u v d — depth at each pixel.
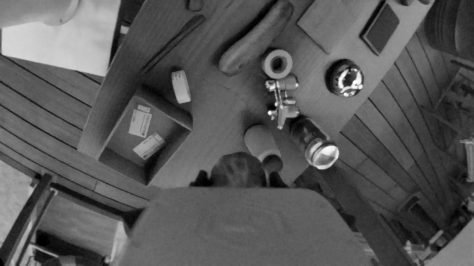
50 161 1.291
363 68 0.446
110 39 0.400
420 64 1.509
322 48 0.404
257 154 0.402
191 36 0.354
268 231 0.080
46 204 1.212
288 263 0.060
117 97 0.376
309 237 0.074
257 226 0.084
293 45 0.394
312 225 0.083
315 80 0.438
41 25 0.344
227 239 0.073
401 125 1.804
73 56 0.396
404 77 1.535
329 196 2.057
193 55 0.370
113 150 0.421
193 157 0.471
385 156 1.968
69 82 1.085
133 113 0.392
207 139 0.456
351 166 1.902
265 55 0.384
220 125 0.446
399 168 2.160
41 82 1.037
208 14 0.341
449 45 1.186
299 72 0.423
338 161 1.820
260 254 0.064
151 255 0.063
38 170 1.302
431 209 3.411
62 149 1.271
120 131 0.405
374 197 2.322
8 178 1.269
